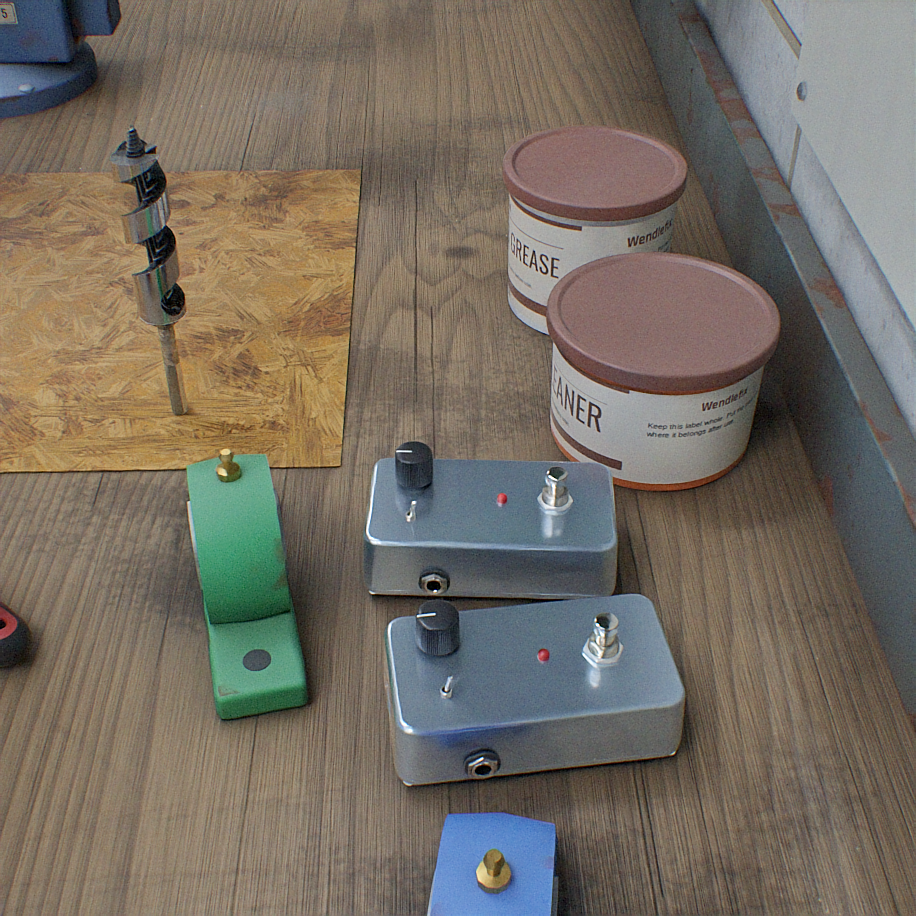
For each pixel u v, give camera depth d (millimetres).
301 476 633
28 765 494
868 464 554
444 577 549
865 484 558
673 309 620
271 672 511
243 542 507
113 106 987
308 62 1058
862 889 452
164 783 487
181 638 547
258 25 1126
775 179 738
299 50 1079
